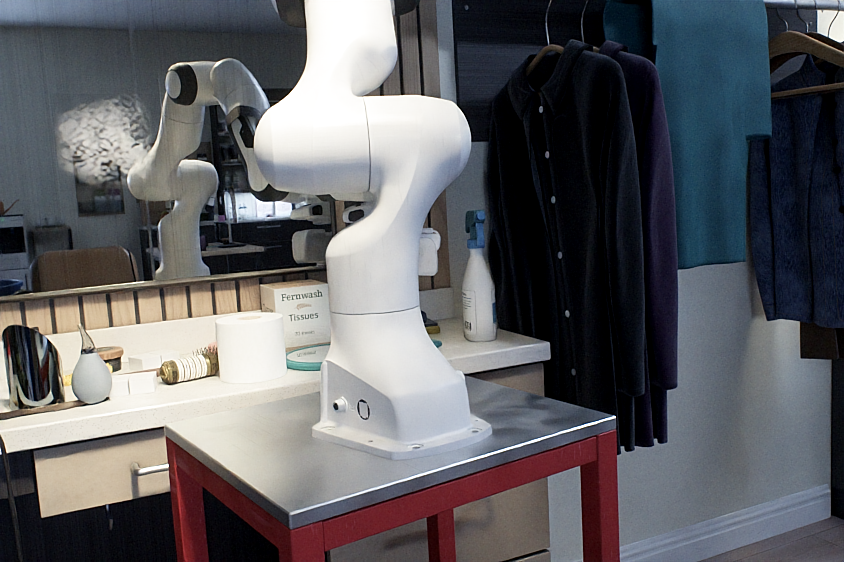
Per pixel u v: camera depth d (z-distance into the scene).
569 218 1.637
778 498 2.481
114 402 1.272
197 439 0.966
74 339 1.534
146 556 1.642
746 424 2.393
